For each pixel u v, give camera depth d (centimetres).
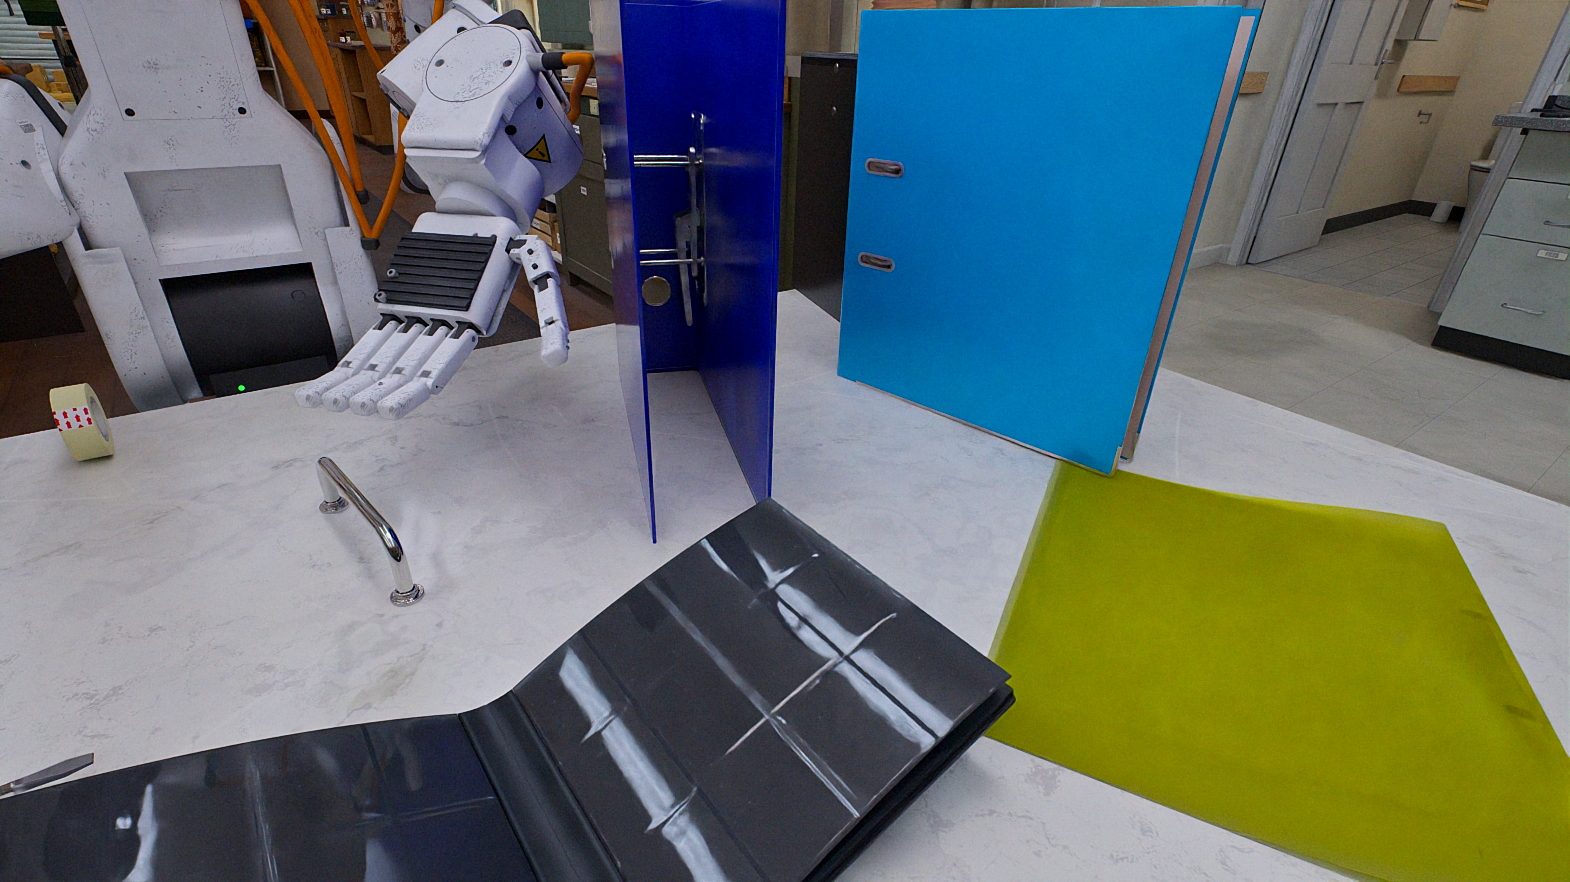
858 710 30.7
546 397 67.8
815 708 31.1
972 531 51.2
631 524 50.6
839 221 85.0
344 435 60.2
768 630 34.7
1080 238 53.5
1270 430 66.8
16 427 203.4
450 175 50.5
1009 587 46.0
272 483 53.6
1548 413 246.8
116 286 62.0
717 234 57.3
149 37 56.8
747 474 55.2
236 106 61.9
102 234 61.0
